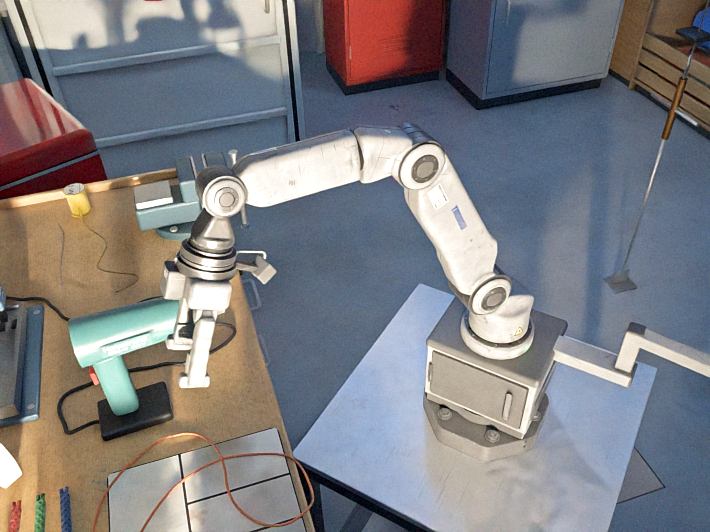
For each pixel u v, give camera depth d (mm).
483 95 3608
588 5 3464
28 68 2515
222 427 1035
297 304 2541
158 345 1172
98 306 1253
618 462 1183
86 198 1470
